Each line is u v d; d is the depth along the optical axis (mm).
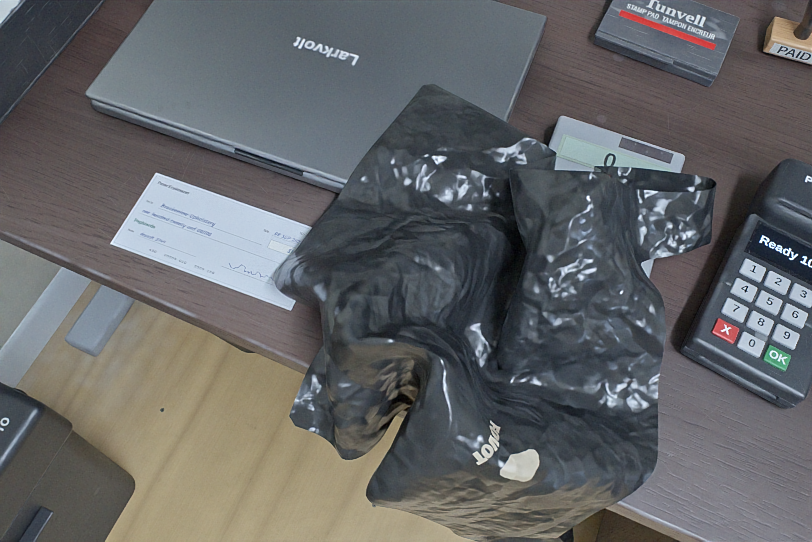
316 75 596
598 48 649
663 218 518
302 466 1194
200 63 599
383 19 625
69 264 548
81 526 1023
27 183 572
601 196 452
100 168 580
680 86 631
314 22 622
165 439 1209
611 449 459
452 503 449
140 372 1260
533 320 475
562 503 456
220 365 1269
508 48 613
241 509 1161
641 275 487
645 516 470
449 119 560
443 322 483
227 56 603
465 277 485
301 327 522
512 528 487
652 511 470
